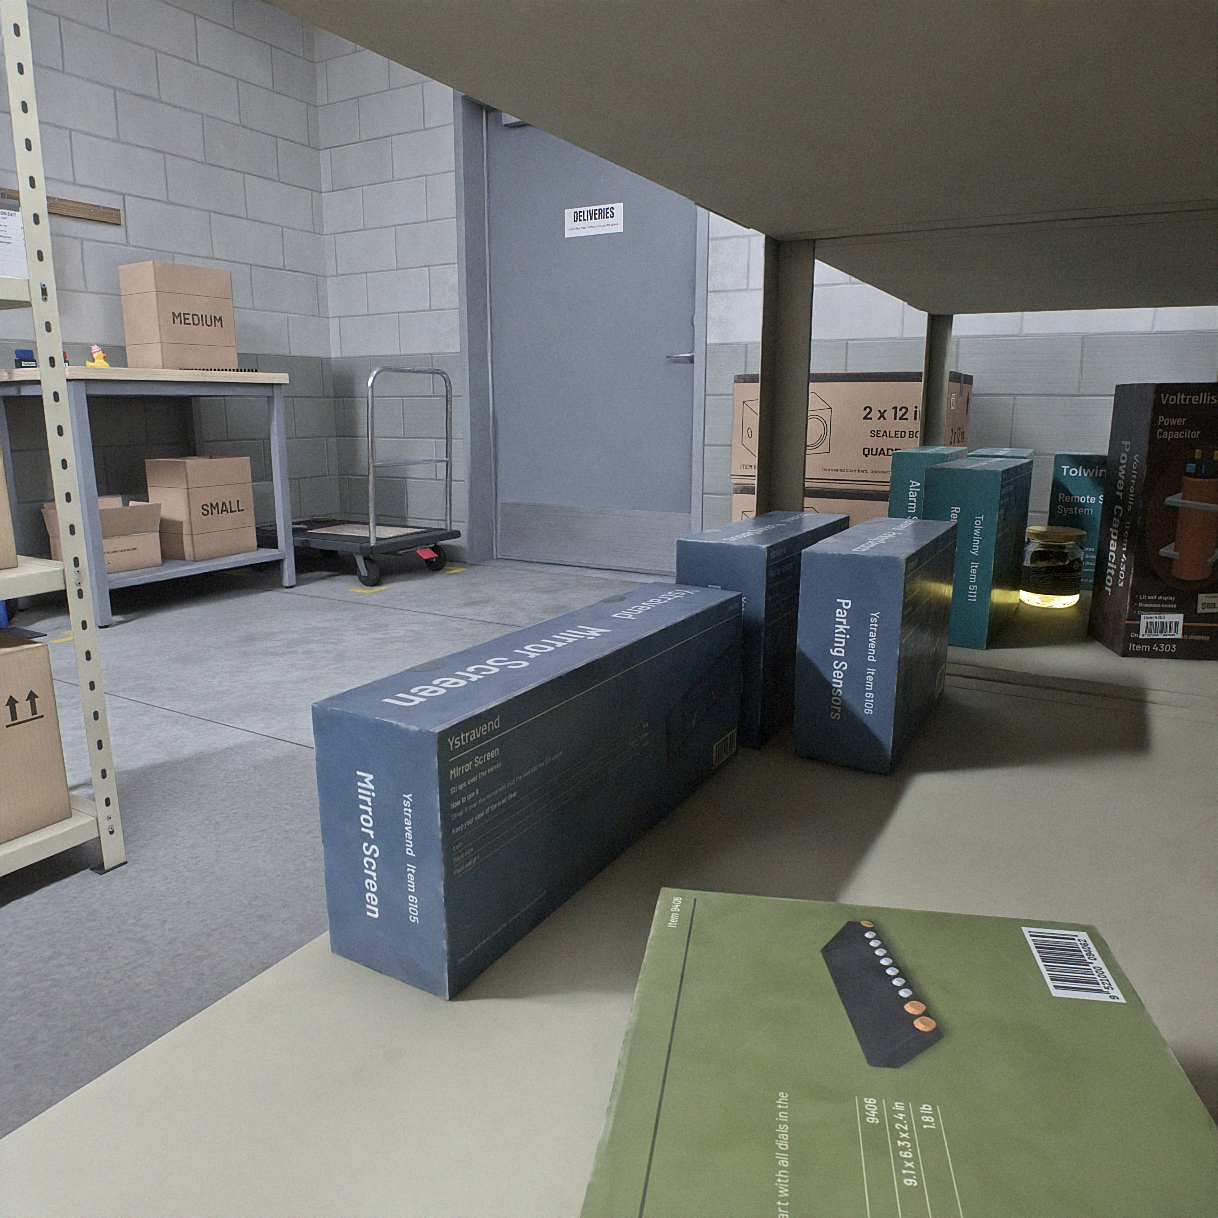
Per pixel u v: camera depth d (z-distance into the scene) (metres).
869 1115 0.236
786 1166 0.220
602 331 4.076
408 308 4.384
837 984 0.291
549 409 4.291
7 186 3.252
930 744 0.666
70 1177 0.285
